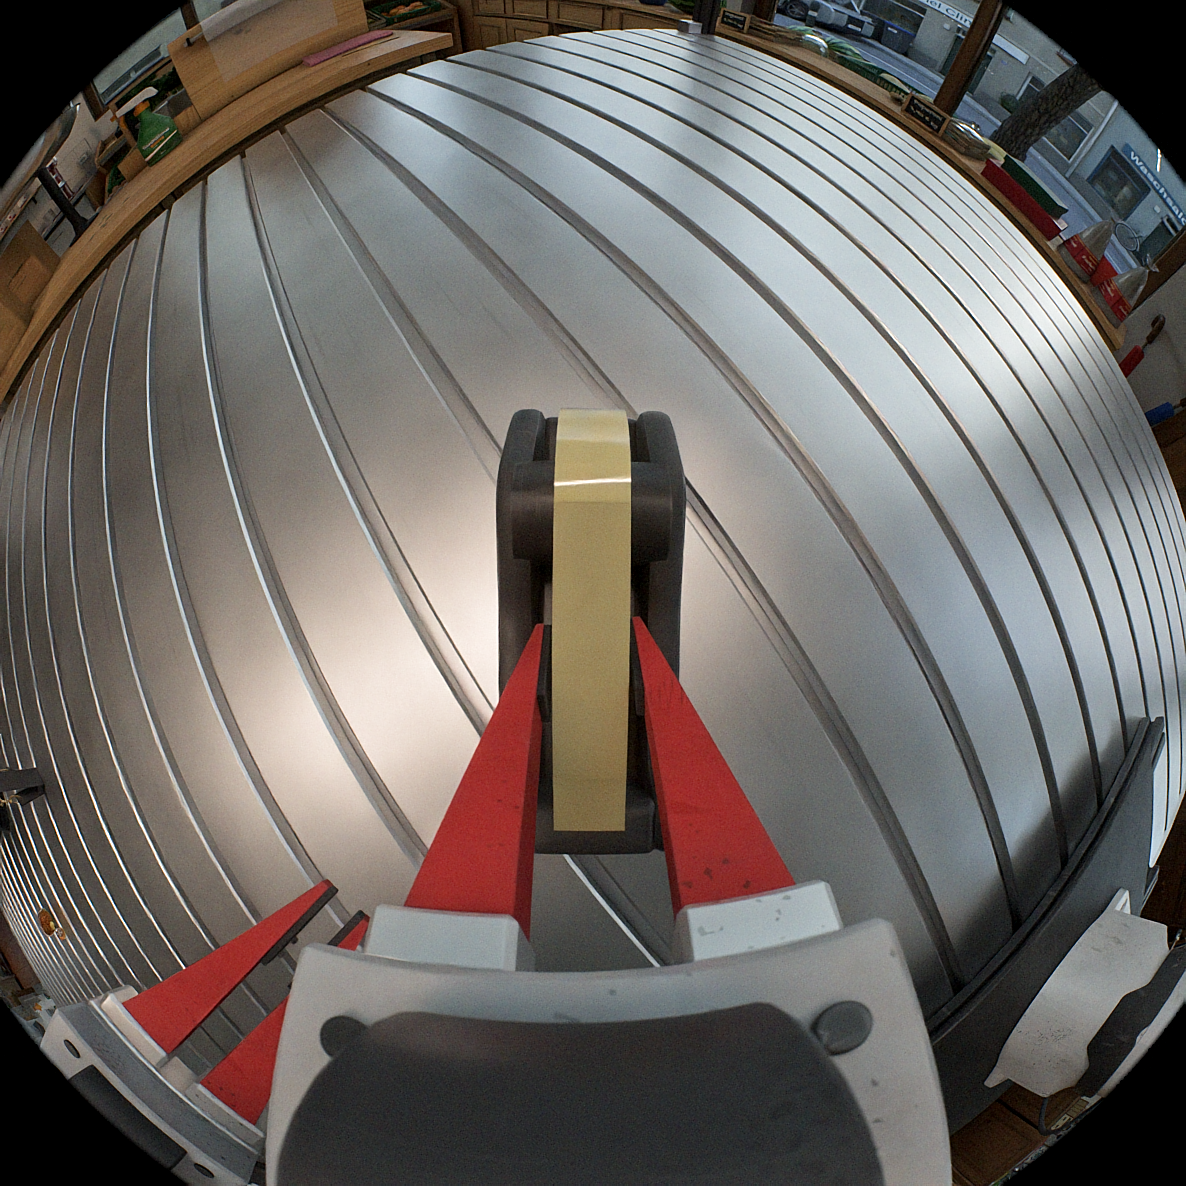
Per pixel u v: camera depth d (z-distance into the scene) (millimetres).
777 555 195
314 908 85
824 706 195
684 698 109
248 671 181
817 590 193
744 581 205
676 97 269
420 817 175
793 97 289
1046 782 187
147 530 191
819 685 189
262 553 200
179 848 163
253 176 252
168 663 180
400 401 203
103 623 181
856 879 172
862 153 269
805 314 218
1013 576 198
